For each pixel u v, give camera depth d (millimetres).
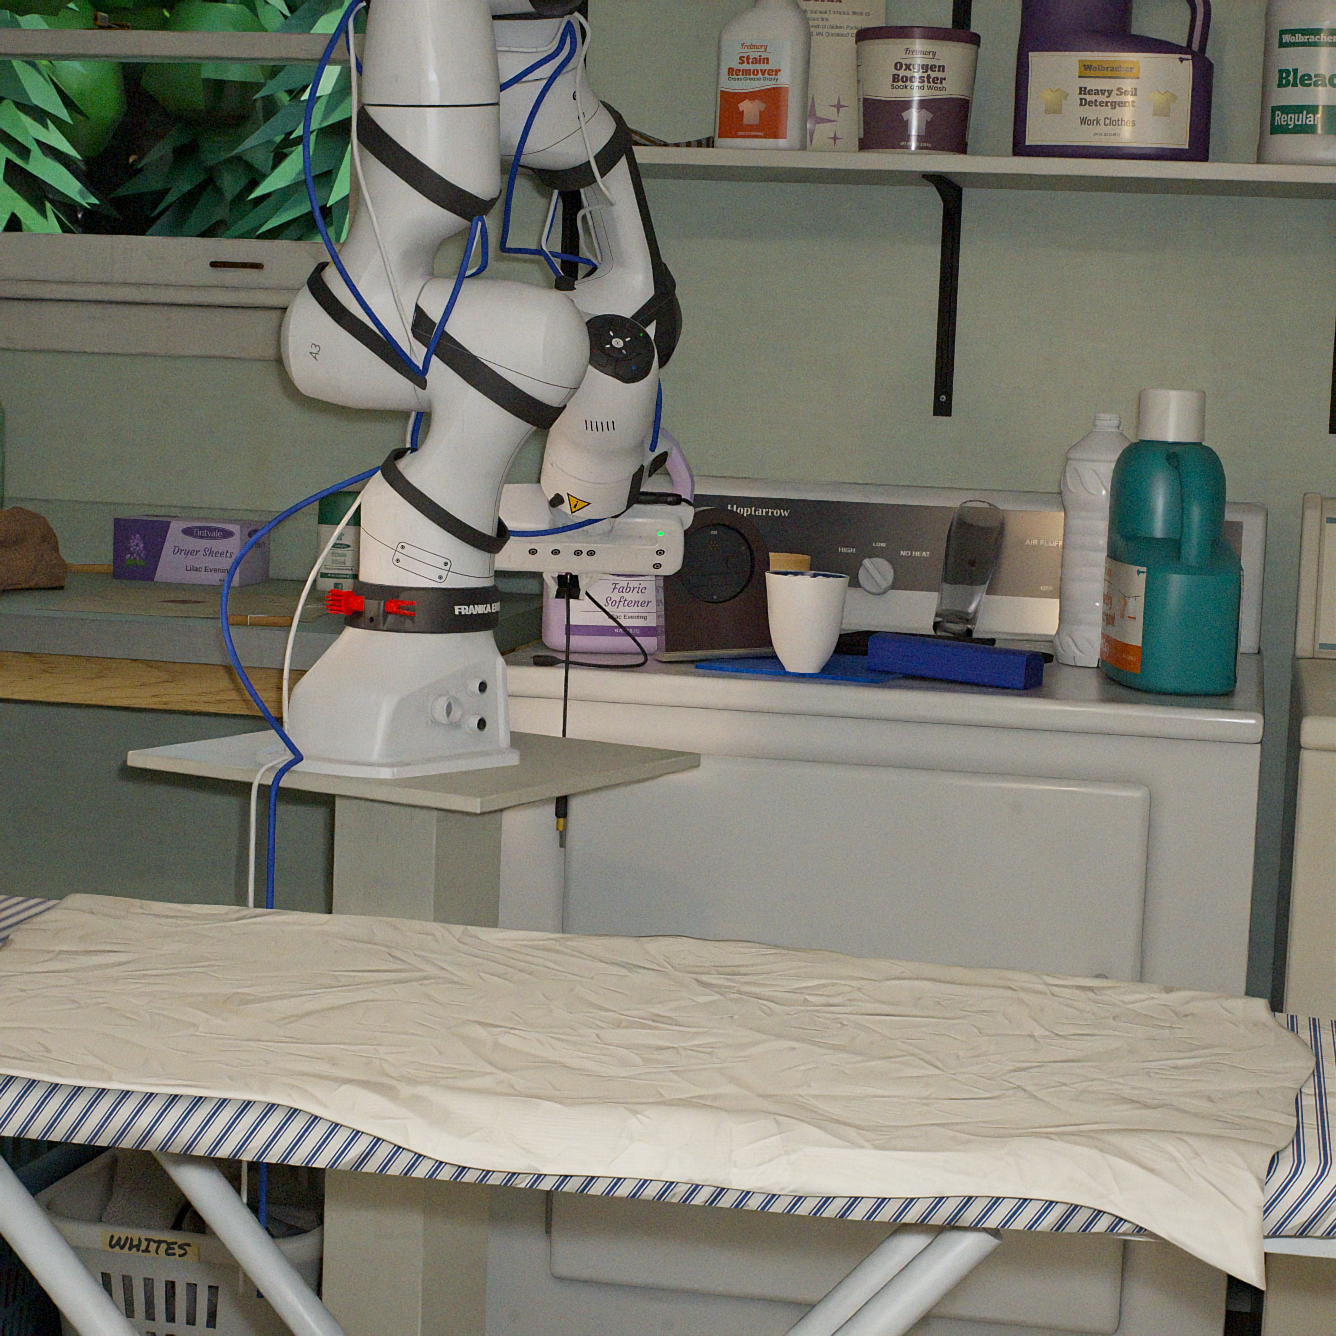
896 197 3452
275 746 2342
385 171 2294
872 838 2697
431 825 2344
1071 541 2971
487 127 2300
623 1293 2819
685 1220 2768
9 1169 1365
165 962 1476
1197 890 2672
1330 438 3379
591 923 2759
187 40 3657
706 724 2749
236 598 3349
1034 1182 1165
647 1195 1199
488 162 2308
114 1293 3123
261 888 3693
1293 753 2913
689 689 2737
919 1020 1415
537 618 3400
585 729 2773
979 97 3421
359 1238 2410
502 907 2806
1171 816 2671
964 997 1468
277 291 3568
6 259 3733
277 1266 1523
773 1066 1309
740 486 3314
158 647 3035
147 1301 3229
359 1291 2414
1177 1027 1422
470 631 2349
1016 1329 2745
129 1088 1230
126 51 3675
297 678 3073
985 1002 1459
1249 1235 1154
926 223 3448
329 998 1411
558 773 2317
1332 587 3167
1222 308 3389
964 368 3455
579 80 2464
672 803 2732
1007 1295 2713
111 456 3678
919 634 3049
